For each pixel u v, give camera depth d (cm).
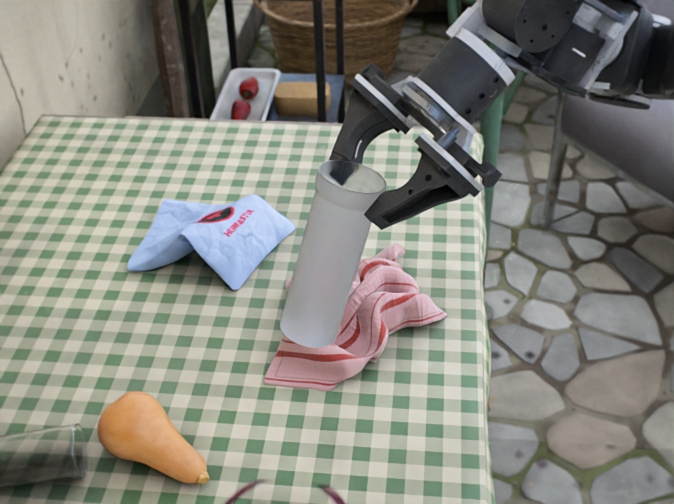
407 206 67.5
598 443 185.3
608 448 184.3
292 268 113.5
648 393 195.9
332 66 300.2
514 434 187.8
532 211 249.7
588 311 216.8
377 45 297.6
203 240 109.8
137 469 89.4
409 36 339.0
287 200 125.1
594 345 207.8
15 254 117.0
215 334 104.3
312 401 95.9
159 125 142.0
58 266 114.9
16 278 113.2
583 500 175.2
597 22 72.0
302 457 90.1
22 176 131.5
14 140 146.1
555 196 237.6
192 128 141.1
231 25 259.4
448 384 97.4
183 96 196.8
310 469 88.9
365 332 102.0
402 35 338.7
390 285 104.5
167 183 129.1
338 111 273.2
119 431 86.1
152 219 122.4
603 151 211.8
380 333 98.9
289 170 131.1
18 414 95.4
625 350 206.4
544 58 71.6
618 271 228.9
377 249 116.1
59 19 161.4
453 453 90.1
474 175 65.1
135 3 201.7
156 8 183.1
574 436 186.9
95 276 113.1
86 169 132.5
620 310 216.7
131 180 130.0
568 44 71.7
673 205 200.5
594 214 248.0
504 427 189.4
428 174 64.8
